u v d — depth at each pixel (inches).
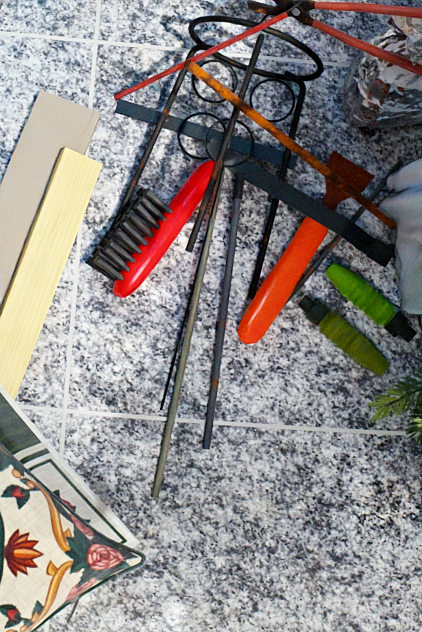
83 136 72.46
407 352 69.73
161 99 73.94
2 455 56.09
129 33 75.18
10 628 53.39
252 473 67.17
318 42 75.58
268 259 71.14
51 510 55.36
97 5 75.66
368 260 71.38
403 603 65.09
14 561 53.91
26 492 55.32
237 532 66.08
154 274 70.56
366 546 66.07
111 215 71.55
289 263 70.07
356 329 70.04
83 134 72.49
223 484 66.91
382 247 71.04
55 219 70.22
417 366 69.48
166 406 68.18
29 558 54.13
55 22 75.18
